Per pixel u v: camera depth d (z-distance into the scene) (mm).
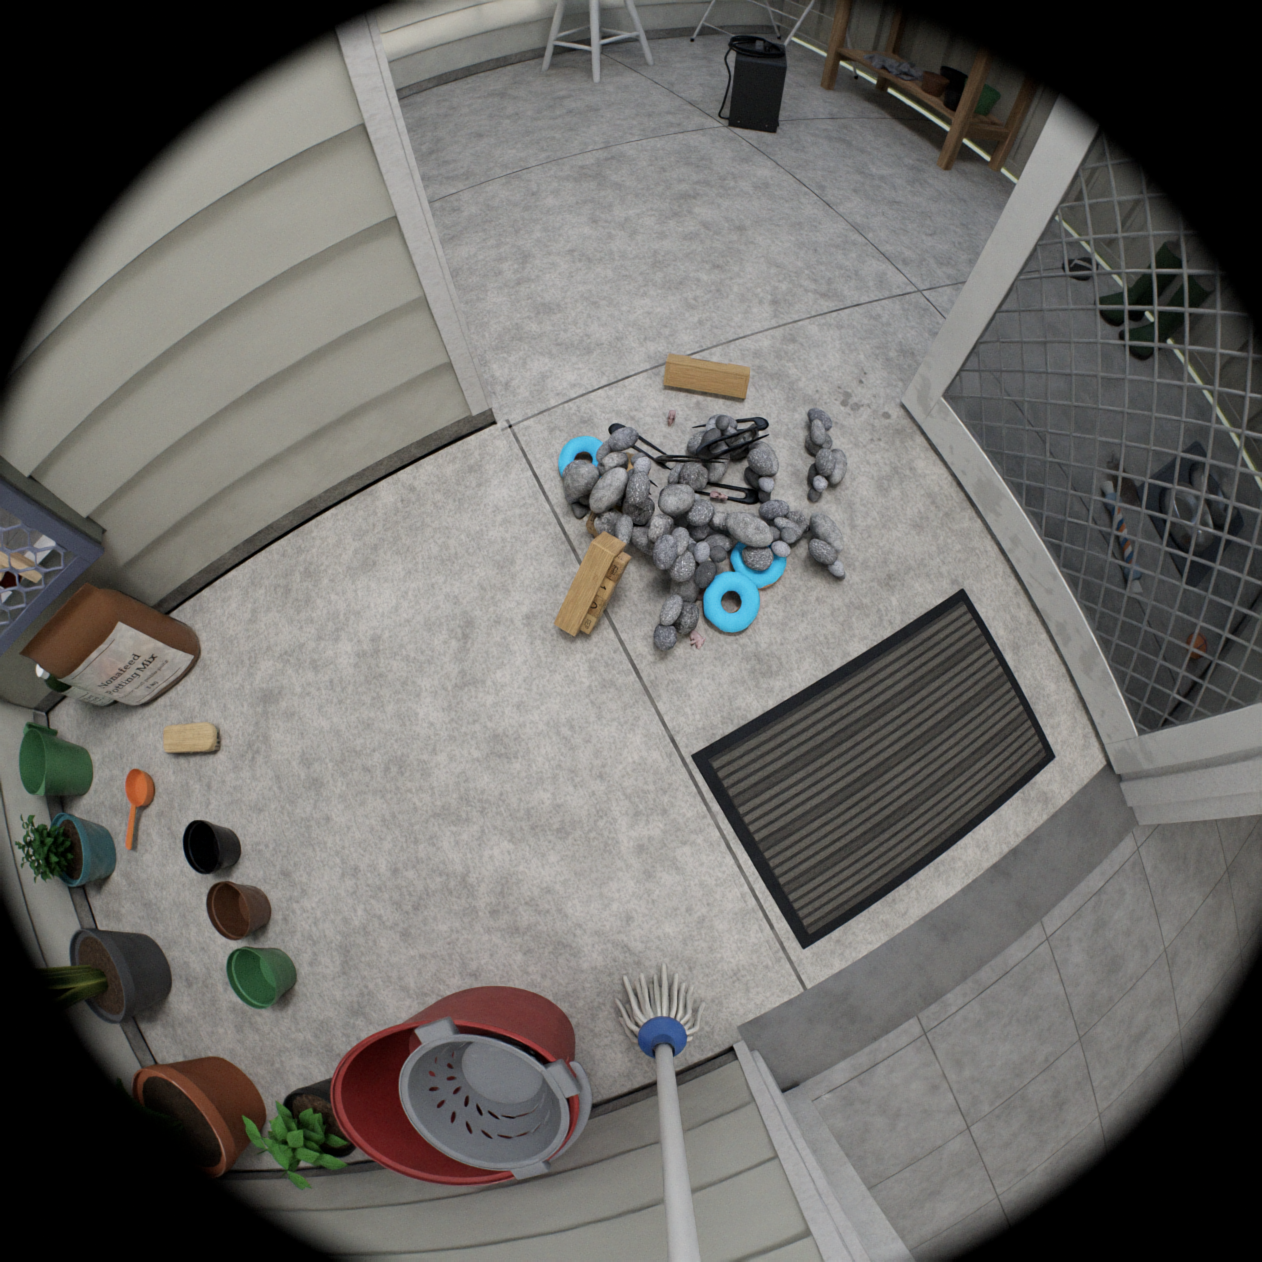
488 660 1036
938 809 963
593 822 971
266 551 1091
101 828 905
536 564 1080
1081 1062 815
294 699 1016
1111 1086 785
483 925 924
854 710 1010
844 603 1064
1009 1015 863
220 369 671
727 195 1365
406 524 1101
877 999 883
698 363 1121
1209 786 707
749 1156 528
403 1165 587
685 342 1210
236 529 993
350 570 1078
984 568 1085
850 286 1272
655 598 1064
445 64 1558
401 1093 594
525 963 909
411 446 1097
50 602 721
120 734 988
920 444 1153
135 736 988
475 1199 582
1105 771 978
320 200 530
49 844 712
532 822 970
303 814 963
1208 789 710
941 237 1355
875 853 946
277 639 1044
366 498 1116
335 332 745
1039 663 1037
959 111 1217
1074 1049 827
